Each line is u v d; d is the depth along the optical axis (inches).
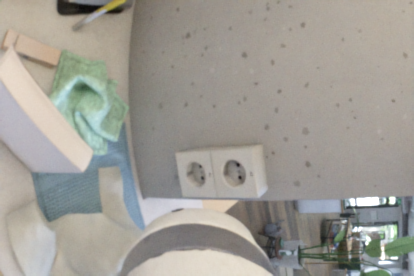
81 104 6.85
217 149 12.31
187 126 12.95
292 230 166.76
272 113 13.62
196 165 12.67
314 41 13.10
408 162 15.19
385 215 472.22
